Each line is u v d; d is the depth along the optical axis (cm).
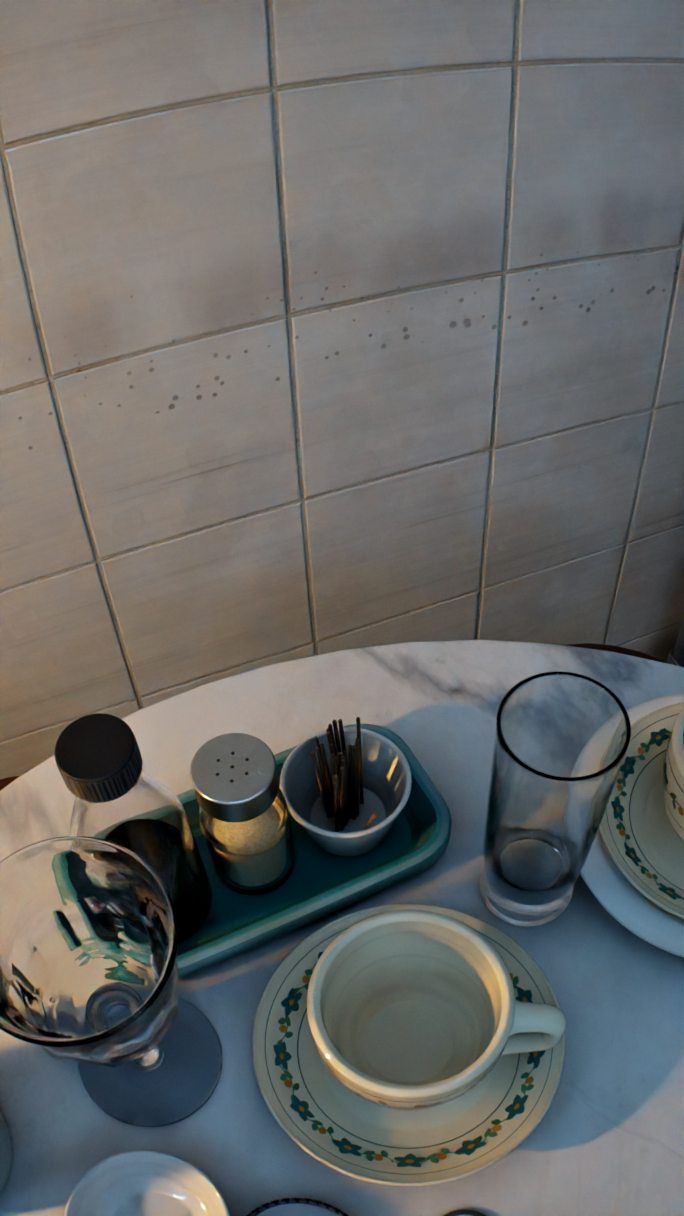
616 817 48.6
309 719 56.5
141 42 56.8
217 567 94.0
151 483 84.0
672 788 44.9
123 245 67.5
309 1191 38.2
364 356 83.7
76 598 89.3
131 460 81.5
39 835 51.0
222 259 71.8
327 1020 39.2
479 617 116.1
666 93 74.8
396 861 48.0
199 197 67.3
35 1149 38.9
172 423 80.6
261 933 45.3
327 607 104.2
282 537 94.8
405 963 42.3
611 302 90.0
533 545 110.7
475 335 86.8
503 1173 38.7
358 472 92.9
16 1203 36.9
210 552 92.4
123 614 93.2
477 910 48.1
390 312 81.5
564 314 89.0
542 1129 40.1
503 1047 36.2
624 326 92.9
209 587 95.4
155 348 75.1
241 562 94.9
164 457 82.7
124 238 67.2
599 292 88.6
